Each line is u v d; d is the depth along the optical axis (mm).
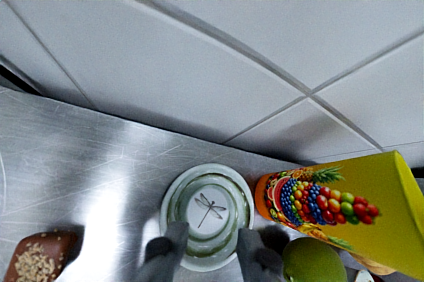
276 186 132
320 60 65
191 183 121
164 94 113
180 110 137
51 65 87
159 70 87
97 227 88
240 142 205
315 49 60
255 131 162
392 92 74
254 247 58
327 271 102
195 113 139
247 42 63
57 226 78
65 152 93
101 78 98
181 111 139
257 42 62
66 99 135
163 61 80
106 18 56
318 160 250
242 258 62
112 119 117
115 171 106
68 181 89
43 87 116
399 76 63
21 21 58
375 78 68
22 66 89
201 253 102
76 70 91
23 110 88
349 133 133
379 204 58
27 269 58
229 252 106
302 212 98
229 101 113
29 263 59
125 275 86
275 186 133
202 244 108
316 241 130
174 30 61
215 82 94
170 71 88
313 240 132
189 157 139
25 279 57
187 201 116
